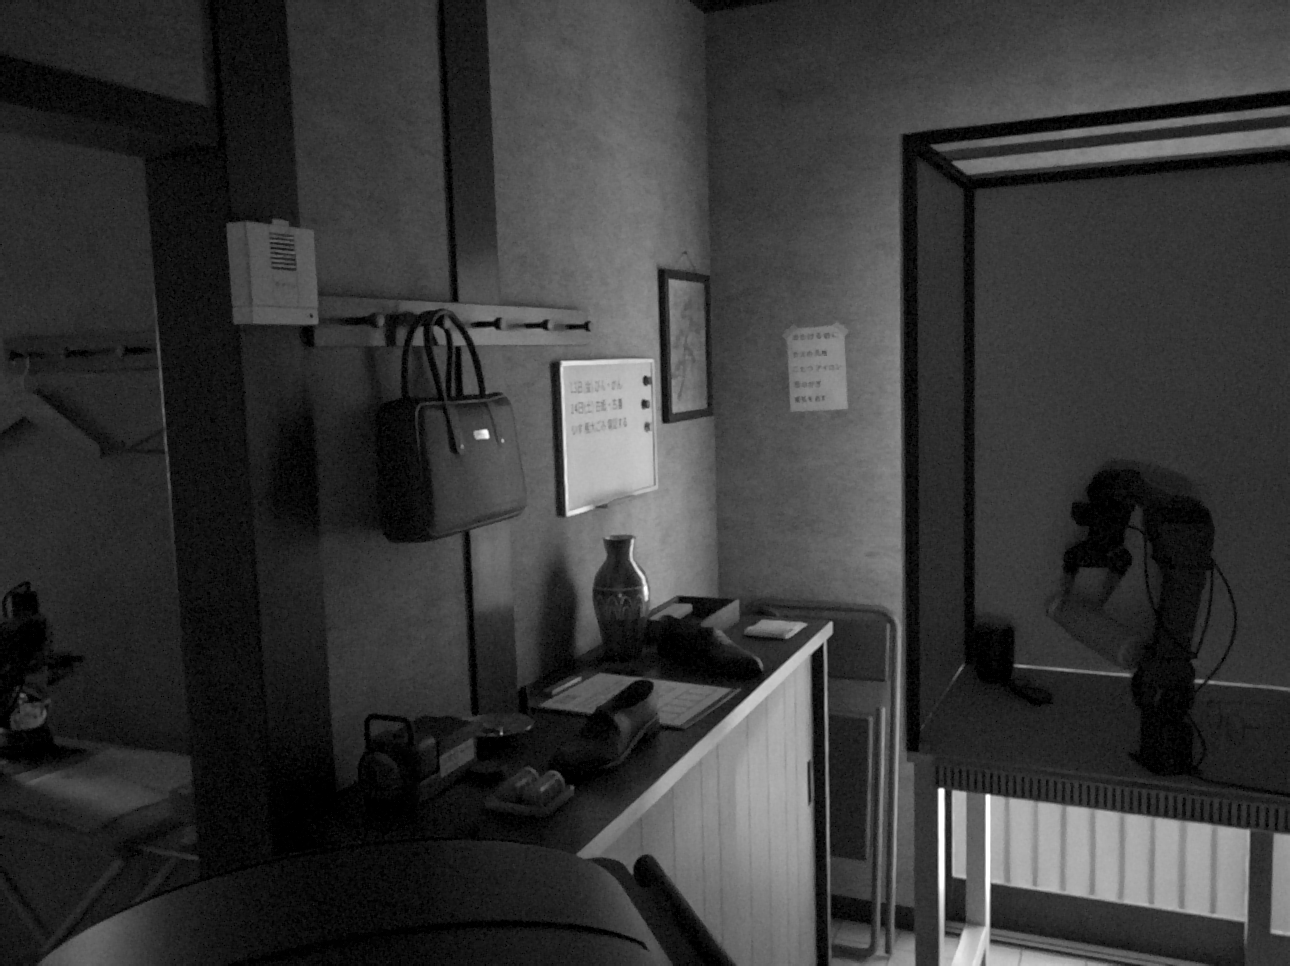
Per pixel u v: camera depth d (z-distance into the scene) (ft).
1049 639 7.832
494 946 2.721
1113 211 7.355
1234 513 7.250
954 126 8.613
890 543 9.176
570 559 7.245
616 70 7.770
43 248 7.176
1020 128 5.711
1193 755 6.130
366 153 5.277
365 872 3.085
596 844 4.579
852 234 9.017
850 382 9.159
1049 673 7.742
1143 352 7.373
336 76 5.072
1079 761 6.094
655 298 8.456
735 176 9.351
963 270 7.735
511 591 6.514
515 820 4.753
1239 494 7.226
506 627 6.468
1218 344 7.181
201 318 4.573
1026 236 7.600
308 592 4.913
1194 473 7.324
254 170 4.576
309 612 4.920
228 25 4.434
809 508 9.418
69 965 2.867
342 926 2.790
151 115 4.112
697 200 9.227
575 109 7.217
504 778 5.236
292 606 4.821
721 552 9.781
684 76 8.925
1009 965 8.907
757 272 9.368
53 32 3.752
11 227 7.271
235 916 2.887
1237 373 7.153
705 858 5.907
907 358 6.081
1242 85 7.820
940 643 7.211
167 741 7.228
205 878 3.176
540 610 6.889
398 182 5.508
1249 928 8.503
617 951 2.842
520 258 6.604
